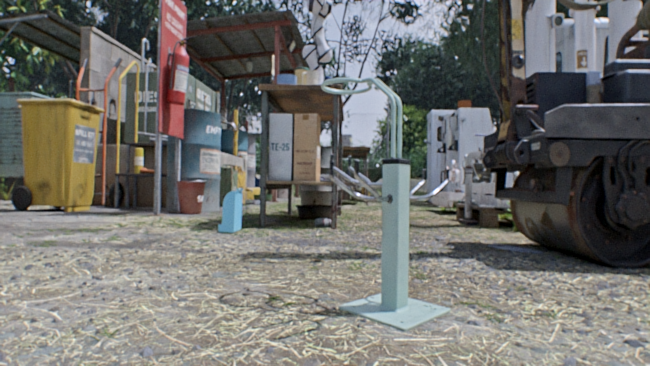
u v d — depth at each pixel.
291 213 3.971
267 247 1.817
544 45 3.170
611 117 1.469
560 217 1.630
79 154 3.668
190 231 2.394
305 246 1.894
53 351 0.662
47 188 3.543
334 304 0.977
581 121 1.478
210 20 6.739
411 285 1.183
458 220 3.647
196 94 5.244
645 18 1.861
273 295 1.044
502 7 1.869
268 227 2.730
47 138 3.530
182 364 0.630
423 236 2.404
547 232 1.794
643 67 1.552
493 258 1.674
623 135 1.464
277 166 2.807
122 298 0.970
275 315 0.883
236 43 7.820
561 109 1.485
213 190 4.066
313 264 1.444
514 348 0.721
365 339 0.754
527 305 0.994
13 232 2.146
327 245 1.957
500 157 1.821
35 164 3.547
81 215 3.310
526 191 1.796
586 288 1.178
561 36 6.189
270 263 1.473
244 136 7.140
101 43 4.862
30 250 1.601
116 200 4.178
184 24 3.864
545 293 1.113
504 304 1.000
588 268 1.490
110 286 1.088
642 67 1.553
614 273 1.405
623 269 1.451
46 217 3.065
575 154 1.492
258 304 0.962
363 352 0.694
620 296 1.078
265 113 2.755
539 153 1.544
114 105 5.155
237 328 0.797
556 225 1.680
